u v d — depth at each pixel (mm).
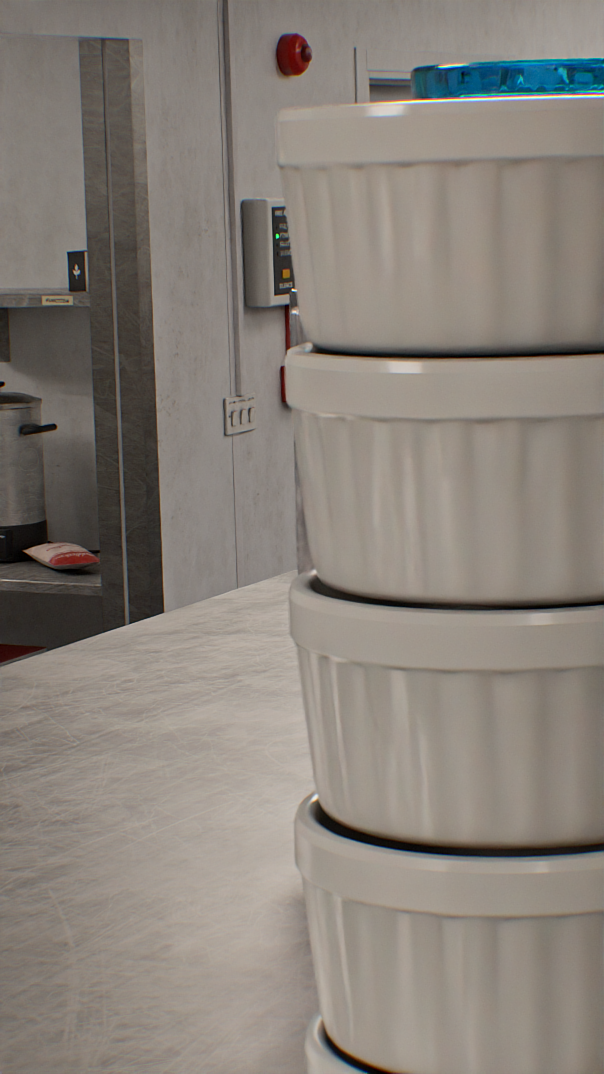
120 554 5957
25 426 6835
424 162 386
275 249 6262
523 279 389
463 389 388
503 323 390
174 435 6014
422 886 401
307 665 421
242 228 6264
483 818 400
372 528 401
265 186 6359
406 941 407
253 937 620
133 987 586
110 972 597
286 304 6336
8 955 612
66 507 7122
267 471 6420
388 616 399
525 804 399
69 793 768
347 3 6714
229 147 6180
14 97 7019
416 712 400
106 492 5952
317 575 423
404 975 408
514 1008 403
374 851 406
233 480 6269
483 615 393
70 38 5676
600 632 394
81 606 7144
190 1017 564
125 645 1001
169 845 706
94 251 5880
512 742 397
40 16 5461
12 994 583
